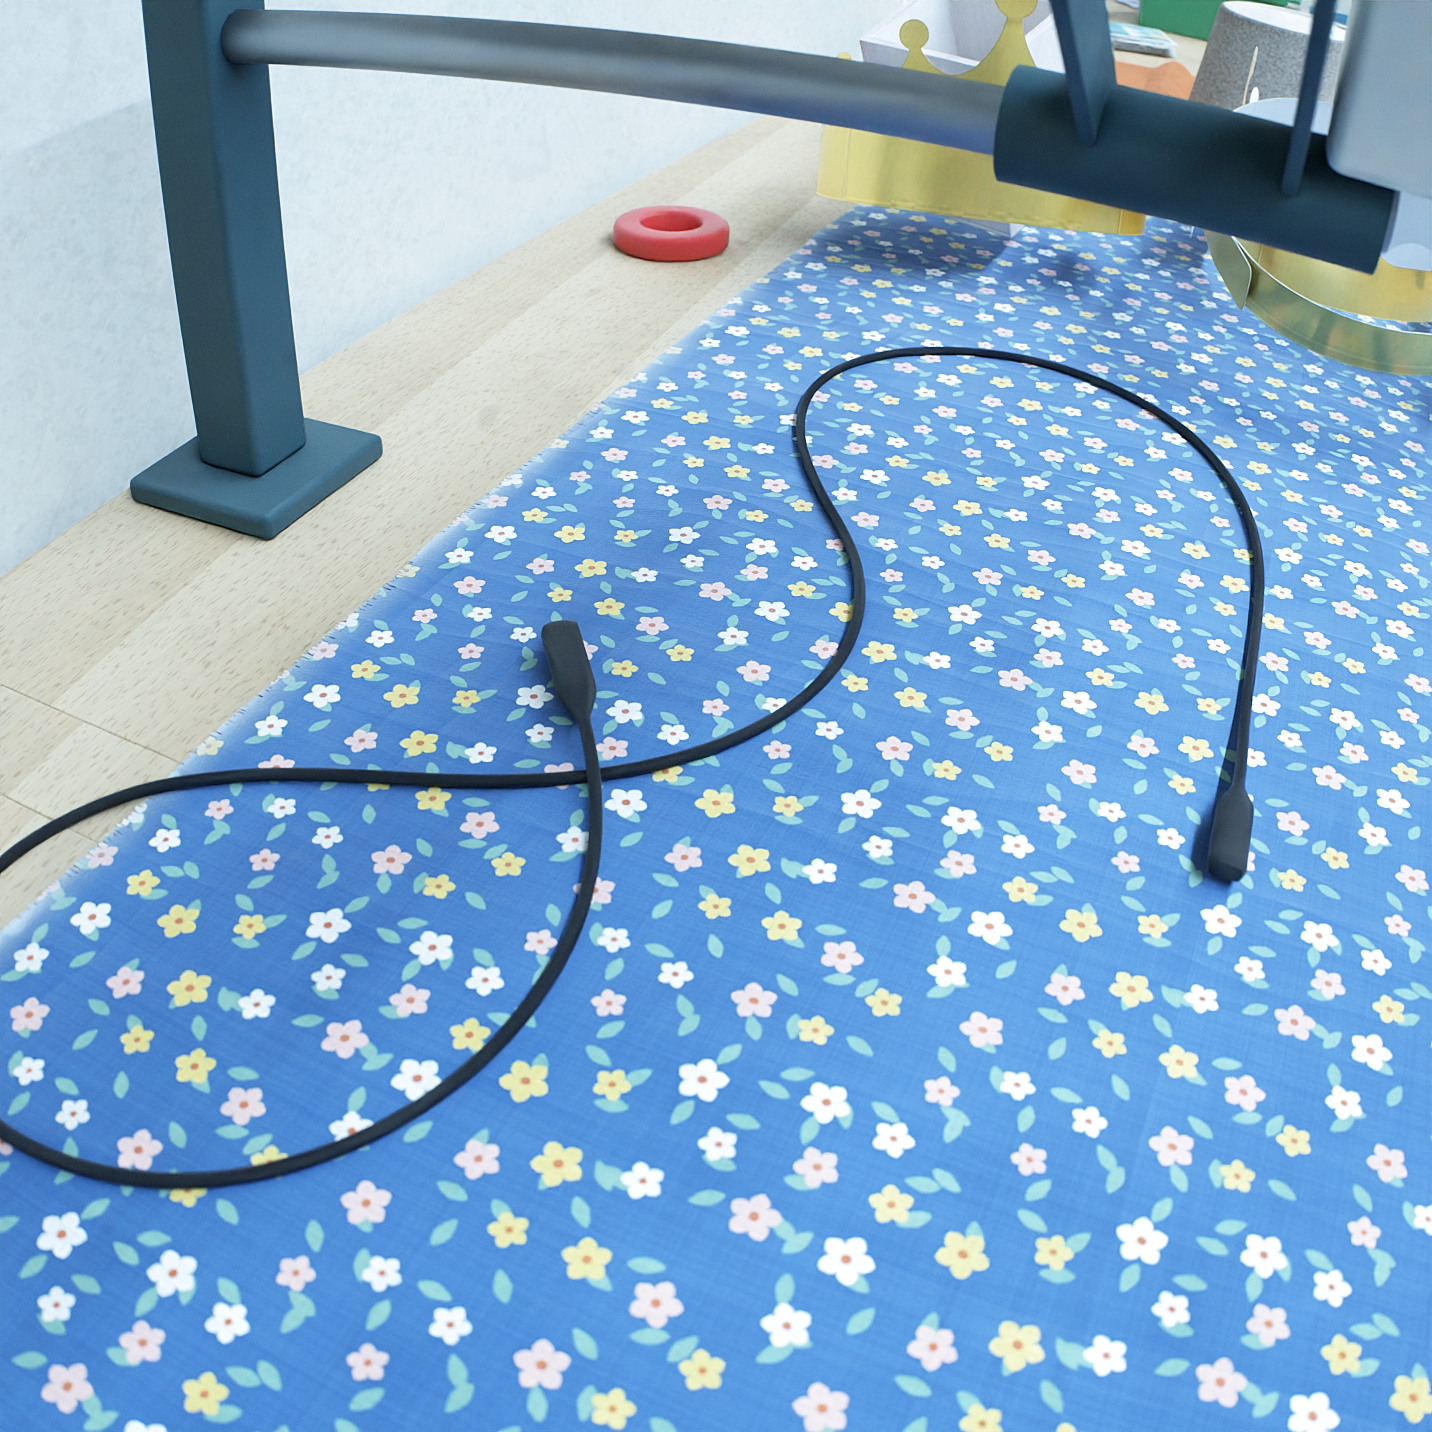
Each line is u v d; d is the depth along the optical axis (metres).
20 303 0.414
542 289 0.638
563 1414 0.231
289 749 0.369
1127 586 0.454
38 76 0.384
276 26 0.364
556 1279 0.253
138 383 0.482
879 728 0.388
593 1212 0.265
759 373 0.569
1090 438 0.540
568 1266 0.255
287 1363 0.234
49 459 0.451
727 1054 0.297
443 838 0.346
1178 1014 0.311
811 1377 0.239
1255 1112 0.289
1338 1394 0.234
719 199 0.760
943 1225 0.266
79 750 0.366
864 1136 0.282
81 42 0.395
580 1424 0.229
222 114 0.386
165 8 0.365
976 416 0.548
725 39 0.853
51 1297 0.237
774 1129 0.282
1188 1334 0.246
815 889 0.338
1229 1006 0.313
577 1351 0.241
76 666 0.396
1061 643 0.426
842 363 0.572
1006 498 0.496
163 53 0.375
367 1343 0.239
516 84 0.650
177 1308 0.240
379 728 0.378
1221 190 0.283
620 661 0.407
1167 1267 0.258
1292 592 0.459
